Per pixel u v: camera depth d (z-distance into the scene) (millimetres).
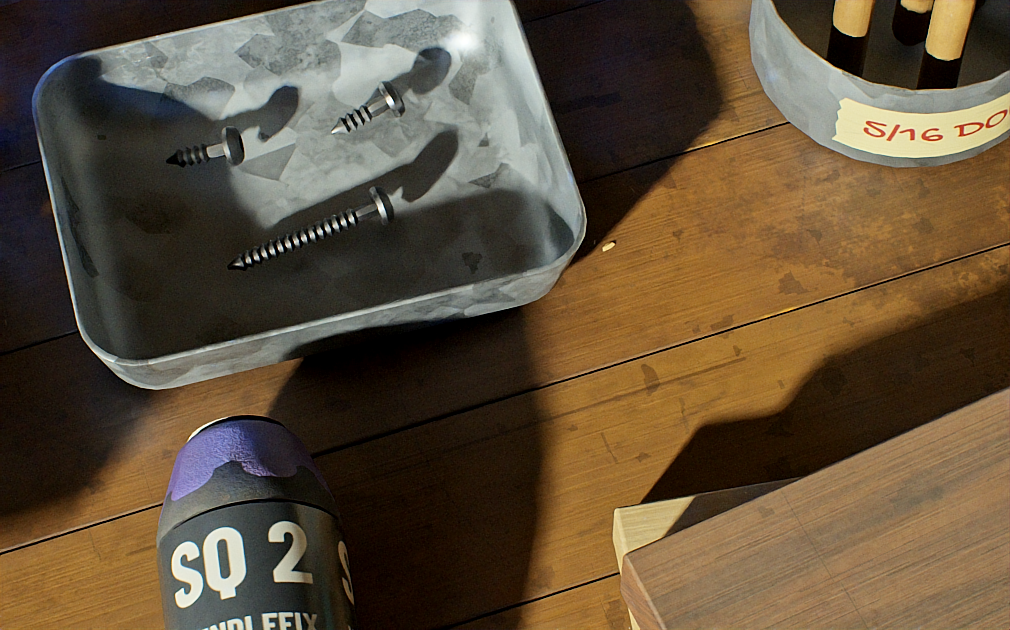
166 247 535
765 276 532
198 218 538
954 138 535
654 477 509
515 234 536
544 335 525
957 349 523
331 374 521
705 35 563
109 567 500
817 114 539
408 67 555
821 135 543
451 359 523
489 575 499
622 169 546
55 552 501
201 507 471
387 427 515
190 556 468
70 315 528
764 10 537
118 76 540
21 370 522
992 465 478
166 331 525
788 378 520
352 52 552
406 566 500
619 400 518
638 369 521
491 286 507
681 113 552
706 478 509
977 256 534
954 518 473
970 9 518
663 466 510
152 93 546
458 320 527
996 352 523
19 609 495
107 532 504
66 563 500
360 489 508
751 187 543
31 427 515
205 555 466
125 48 535
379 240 535
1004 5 565
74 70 535
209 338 524
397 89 554
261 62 548
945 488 476
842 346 524
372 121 550
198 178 543
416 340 525
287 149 547
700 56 560
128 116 547
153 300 528
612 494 507
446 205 539
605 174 545
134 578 499
